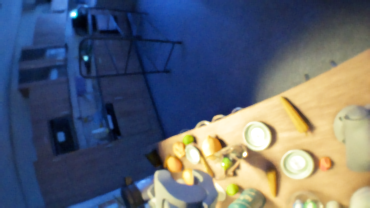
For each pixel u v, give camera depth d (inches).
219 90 63.31
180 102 85.48
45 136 66.56
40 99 71.49
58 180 56.94
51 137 69.60
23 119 69.94
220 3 54.08
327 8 26.58
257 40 46.38
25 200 53.61
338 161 10.34
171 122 95.97
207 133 25.27
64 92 82.15
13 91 69.83
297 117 13.14
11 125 63.58
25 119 70.81
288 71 40.34
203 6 60.96
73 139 75.19
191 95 77.48
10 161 53.19
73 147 73.65
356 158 6.24
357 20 20.99
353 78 8.78
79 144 87.48
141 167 84.76
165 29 85.37
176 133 93.65
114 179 73.52
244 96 54.51
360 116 6.25
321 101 11.64
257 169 18.55
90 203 56.06
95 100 104.85
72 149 72.92
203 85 69.98
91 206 51.35
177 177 35.50
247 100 53.77
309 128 12.89
